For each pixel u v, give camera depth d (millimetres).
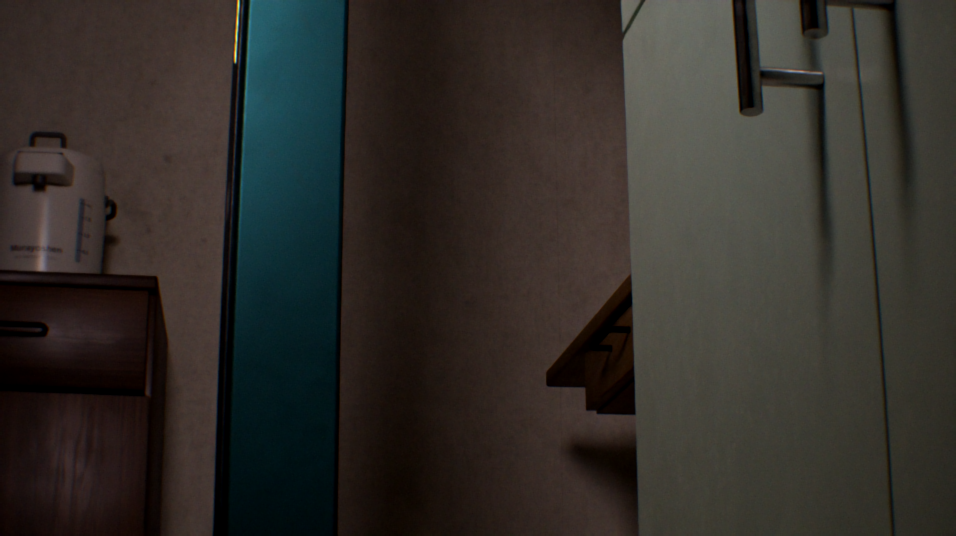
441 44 3177
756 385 866
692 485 981
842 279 744
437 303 3017
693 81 1017
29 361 2437
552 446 2969
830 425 751
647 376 1105
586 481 2959
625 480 2971
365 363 2961
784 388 820
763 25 876
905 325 668
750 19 780
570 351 2526
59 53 3047
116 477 2406
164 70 3070
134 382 2454
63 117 3010
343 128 1585
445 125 3126
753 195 885
